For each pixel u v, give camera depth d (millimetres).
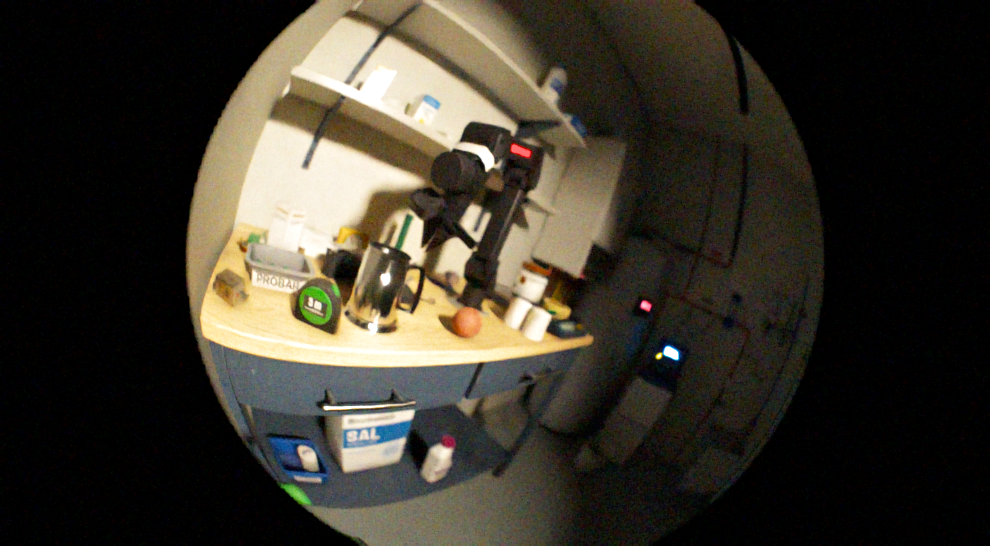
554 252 1329
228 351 167
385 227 819
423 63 672
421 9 430
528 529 681
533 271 929
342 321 364
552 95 948
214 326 136
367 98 451
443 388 503
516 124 1046
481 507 786
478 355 508
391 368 394
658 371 1571
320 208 637
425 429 1015
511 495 919
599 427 1837
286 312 287
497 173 797
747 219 1442
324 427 693
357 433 558
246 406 456
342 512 405
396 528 477
